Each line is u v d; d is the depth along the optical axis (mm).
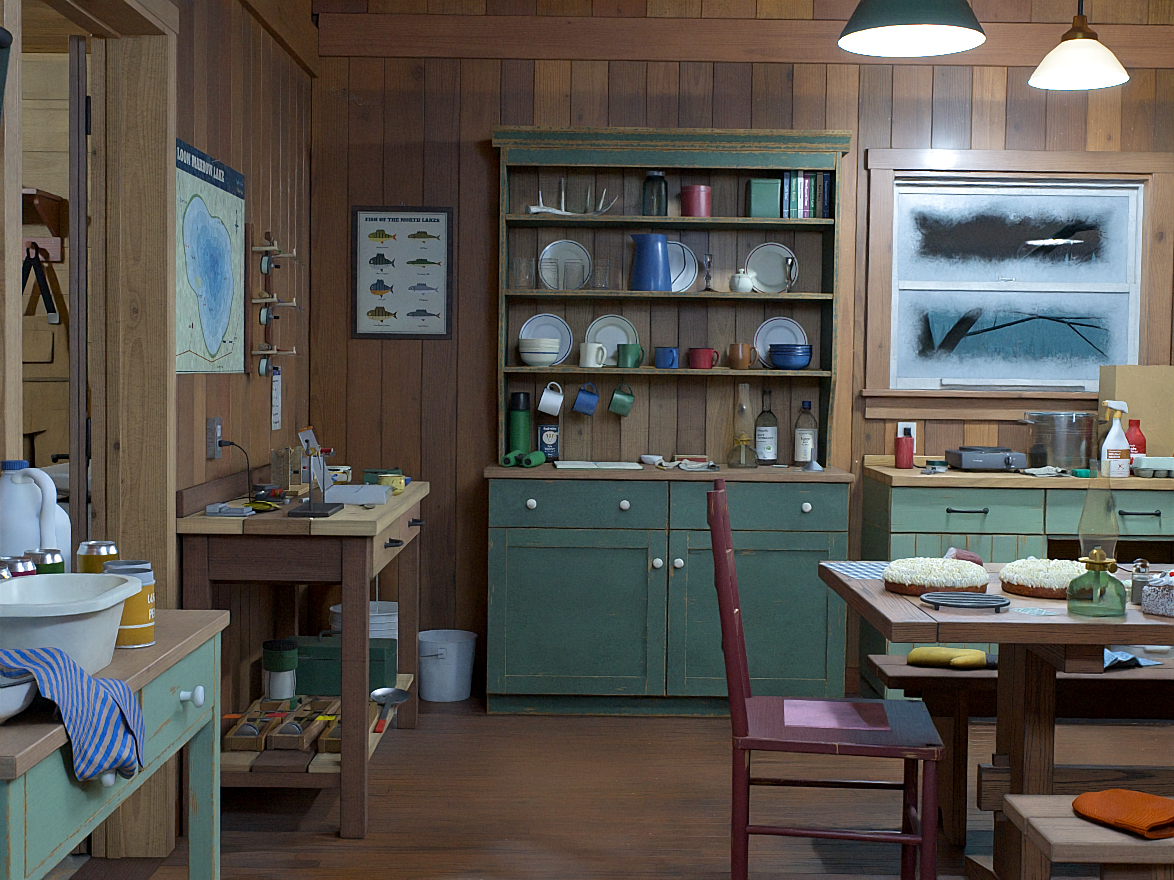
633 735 5106
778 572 5318
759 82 5719
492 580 5306
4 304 2687
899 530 5265
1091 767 3390
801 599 5322
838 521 5303
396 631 5345
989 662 4031
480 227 5738
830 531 5324
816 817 4199
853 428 5778
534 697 5386
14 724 1752
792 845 3950
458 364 5760
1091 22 5717
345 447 5773
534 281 5732
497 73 5713
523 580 5315
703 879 3678
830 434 5562
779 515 5301
